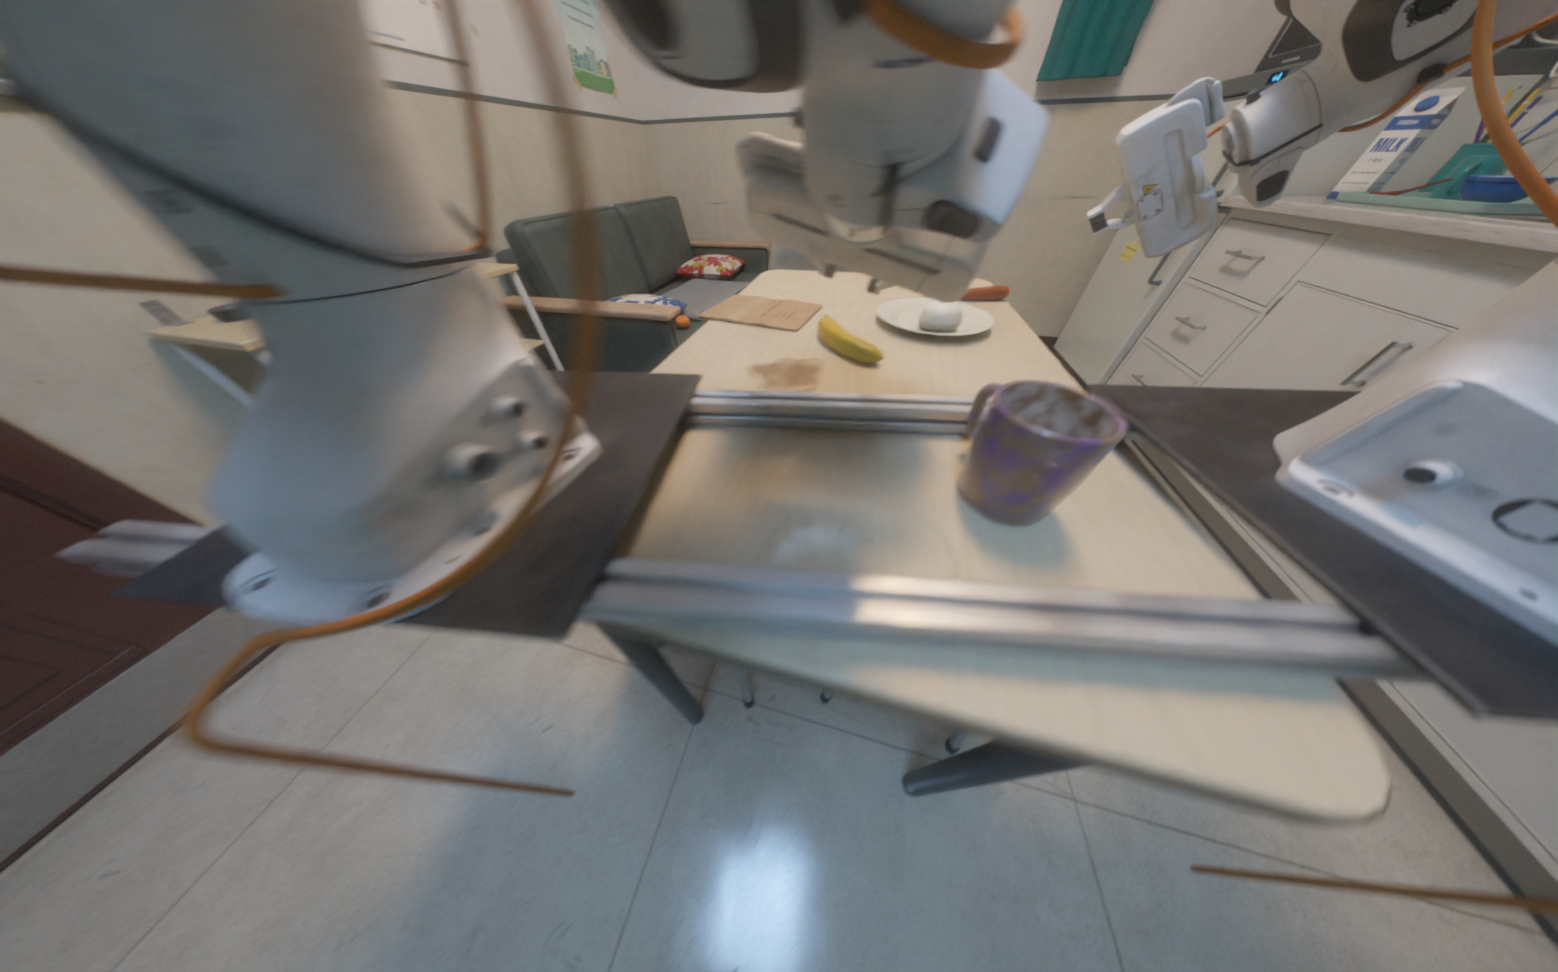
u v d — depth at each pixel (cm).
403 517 18.4
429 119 102.3
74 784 64.8
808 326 59.6
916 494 29.2
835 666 19.3
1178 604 18.6
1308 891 55.9
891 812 64.5
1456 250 68.0
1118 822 62.7
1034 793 66.0
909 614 18.5
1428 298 70.7
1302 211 92.0
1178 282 134.0
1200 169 43.0
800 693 79.5
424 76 99.7
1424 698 64.0
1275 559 89.5
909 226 19.9
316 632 14.8
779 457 33.2
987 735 17.9
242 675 83.7
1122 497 28.5
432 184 19.1
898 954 52.6
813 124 16.1
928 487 29.8
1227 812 63.2
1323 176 107.8
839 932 54.3
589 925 55.2
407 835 63.1
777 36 11.9
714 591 20.3
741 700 78.7
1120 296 158.6
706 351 52.4
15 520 57.0
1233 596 21.9
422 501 19.1
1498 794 55.3
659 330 117.7
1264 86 108.3
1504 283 62.1
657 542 26.0
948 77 12.8
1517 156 20.0
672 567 21.0
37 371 57.1
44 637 60.5
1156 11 128.8
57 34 10.4
